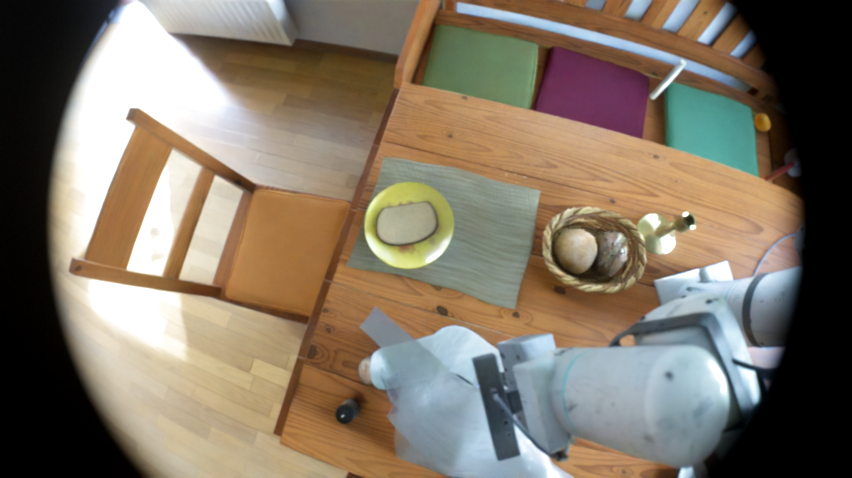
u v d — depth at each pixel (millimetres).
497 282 665
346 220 750
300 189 1548
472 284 666
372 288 677
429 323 654
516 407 390
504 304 653
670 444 206
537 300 655
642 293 647
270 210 1016
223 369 1349
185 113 1707
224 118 1679
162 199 1576
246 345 1372
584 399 288
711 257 657
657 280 644
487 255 681
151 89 1775
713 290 557
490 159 739
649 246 663
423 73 1151
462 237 694
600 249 626
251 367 1347
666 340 287
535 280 665
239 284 967
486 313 654
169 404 1314
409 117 777
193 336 1390
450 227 685
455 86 1096
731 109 1025
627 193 703
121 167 637
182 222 829
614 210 695
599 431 270
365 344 649
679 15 992
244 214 1046
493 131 757
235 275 977
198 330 1397
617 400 250
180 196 1574
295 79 1717
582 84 1077
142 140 675
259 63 1763
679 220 579
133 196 677
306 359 646
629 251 670
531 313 649
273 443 1263
